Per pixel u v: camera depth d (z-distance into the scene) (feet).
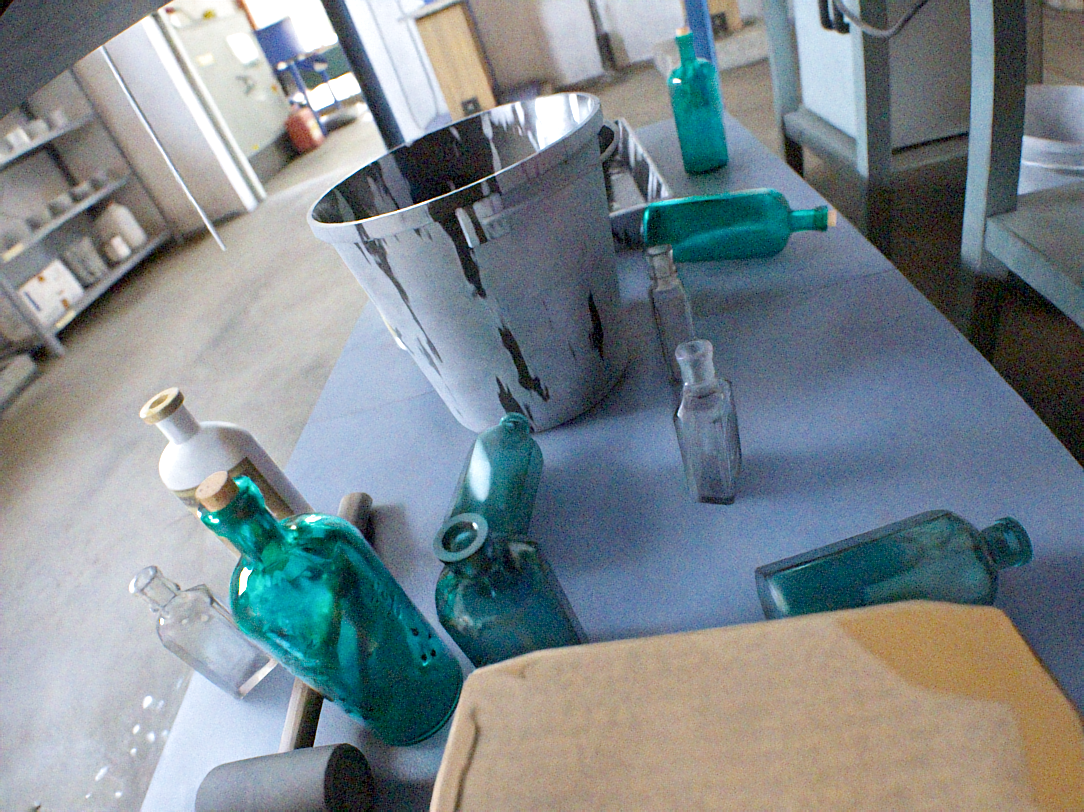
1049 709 0.496
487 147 2.048
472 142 2.042
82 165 10.003
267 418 4.142
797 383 1.705
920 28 2.594
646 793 0.585
